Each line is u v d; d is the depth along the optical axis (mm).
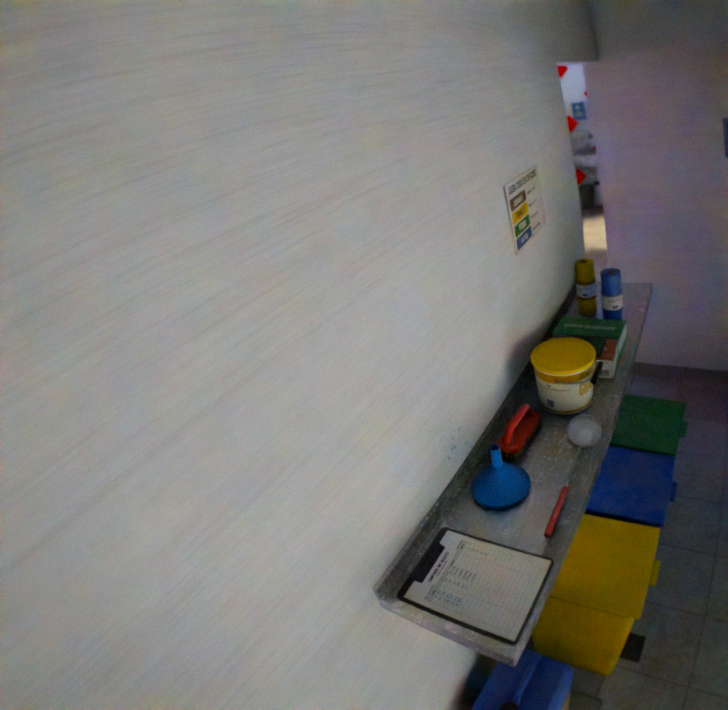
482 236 1071
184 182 496
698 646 1378
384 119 758
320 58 631
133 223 455
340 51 661
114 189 434
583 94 5911
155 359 491
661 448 1622
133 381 472
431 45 856
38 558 393
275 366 626
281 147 597
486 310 1114
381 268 784
